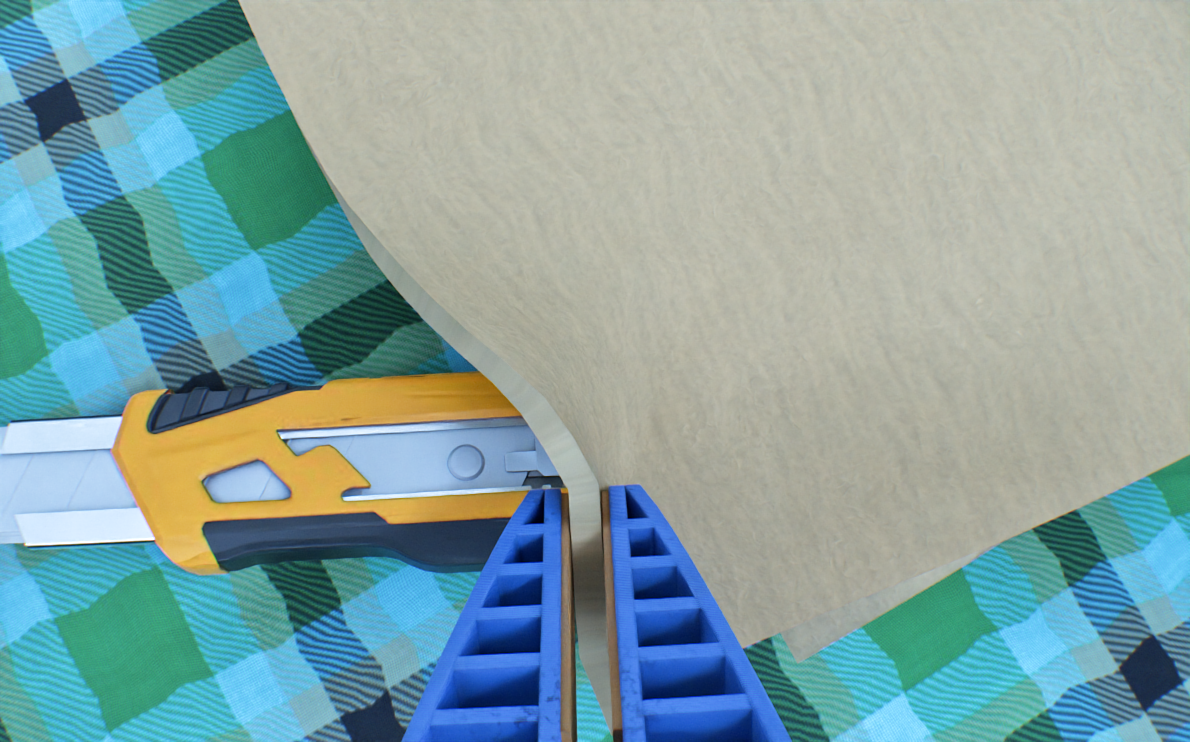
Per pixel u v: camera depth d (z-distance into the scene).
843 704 0.228
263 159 0.246
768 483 0.204
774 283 0.205
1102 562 0.236
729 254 0.206
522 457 0.223
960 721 0.228
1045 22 0.201
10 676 0.221
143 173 0.244
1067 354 0.198
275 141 0.247
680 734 0.151
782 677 0.229
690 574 0.176
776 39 0.205
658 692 0.162
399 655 0.226
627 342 0.206
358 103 0.204
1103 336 0.198
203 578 0.227
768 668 0.229
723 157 0.206
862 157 0.203
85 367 0.235
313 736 0.222
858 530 0.201
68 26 0.251
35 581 0.226
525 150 0.204
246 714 0.222
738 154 0.205
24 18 0.251
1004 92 0.201
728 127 0.205
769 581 0.203
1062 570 0.236
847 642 0.231
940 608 0.233
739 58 0.205
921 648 0.231
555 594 0.173
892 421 0.201
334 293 0.241
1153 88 0.201
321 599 0.228
